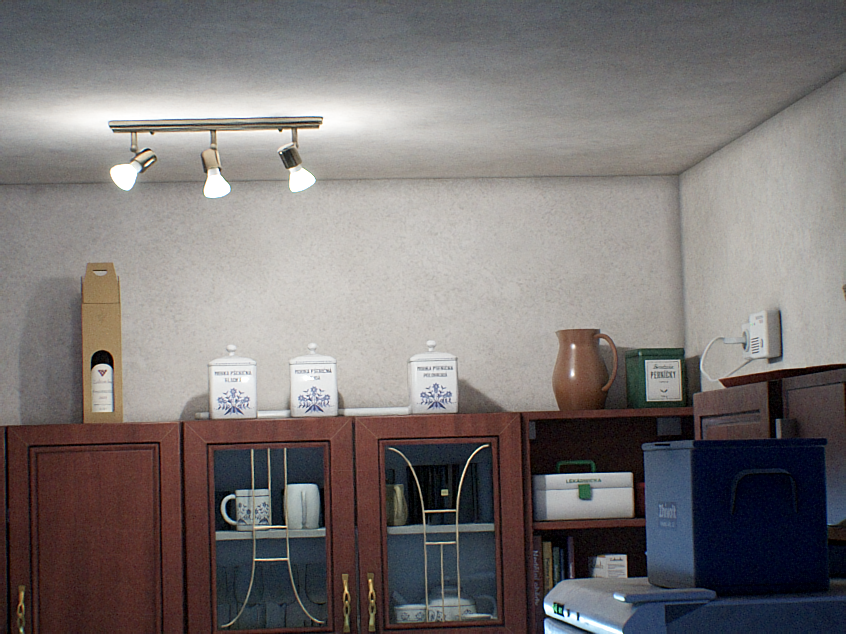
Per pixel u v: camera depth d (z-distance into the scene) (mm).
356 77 3783
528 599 4782
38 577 4651
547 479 4856
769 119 4380
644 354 4960
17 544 4643
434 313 5111
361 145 4575
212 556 4693
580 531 5097
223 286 5058
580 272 5160
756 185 4492
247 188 5083
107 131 4290
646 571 5108
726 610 2648
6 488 4950
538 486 4851
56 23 3261
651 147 4731
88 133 4308
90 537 4668
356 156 4733
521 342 5130
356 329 5086
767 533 2749
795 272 4216
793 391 3238
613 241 5176
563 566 4924
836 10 3337
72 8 3160
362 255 5102
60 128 4237
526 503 4799
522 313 5136
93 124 4201
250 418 4783
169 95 3906
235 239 5070
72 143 4430
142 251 5042
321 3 3177
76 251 5024
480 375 5112
